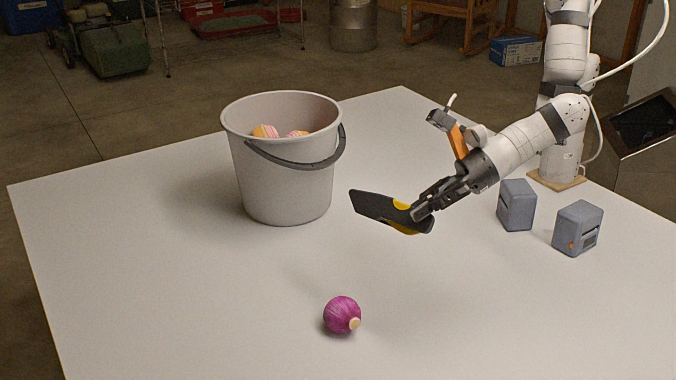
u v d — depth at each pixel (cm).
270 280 126.5
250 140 129.4
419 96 210.6
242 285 125.2
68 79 464.0
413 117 195.7
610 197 152.7
